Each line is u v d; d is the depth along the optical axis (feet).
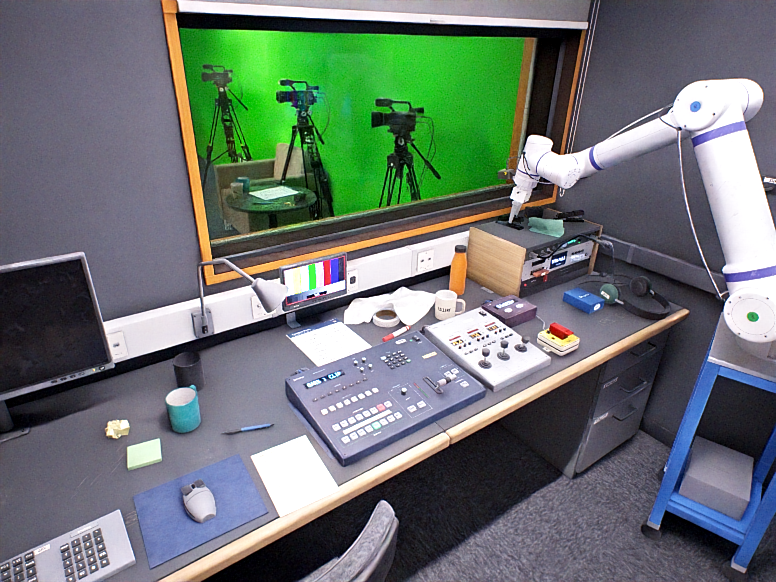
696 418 5.467
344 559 2.704
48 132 4.145
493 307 6.326
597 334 6.118
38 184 4.239
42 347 4.031
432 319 6.355
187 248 5.171
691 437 5.573
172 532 3.576
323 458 4.233
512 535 6.363
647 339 6.671
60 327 4.051
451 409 4.744
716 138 4.638
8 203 4.171
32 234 4.349
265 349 5.672
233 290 5.566
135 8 4.168
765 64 5.720
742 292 4.668
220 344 5.744
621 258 7.577
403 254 6.654
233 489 3.918
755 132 5.946
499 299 6.529
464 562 6.023
